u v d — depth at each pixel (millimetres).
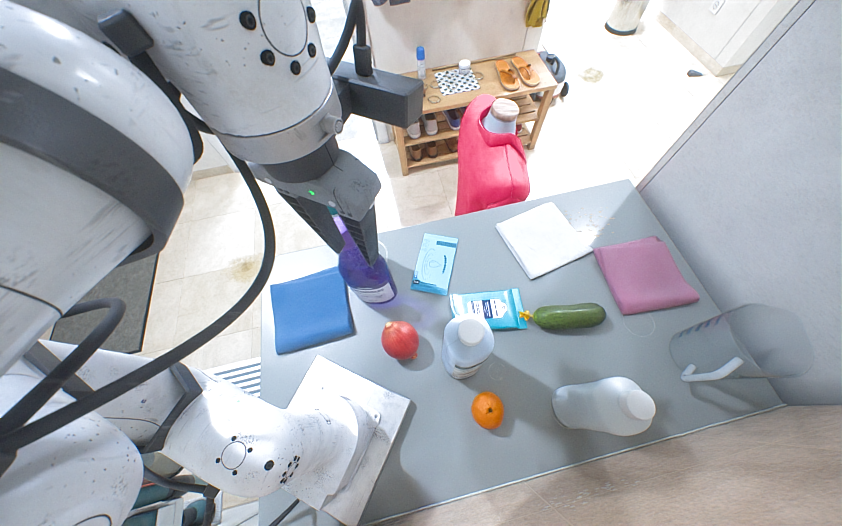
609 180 1902
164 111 103
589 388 422
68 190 85
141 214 97
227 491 278
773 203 516
